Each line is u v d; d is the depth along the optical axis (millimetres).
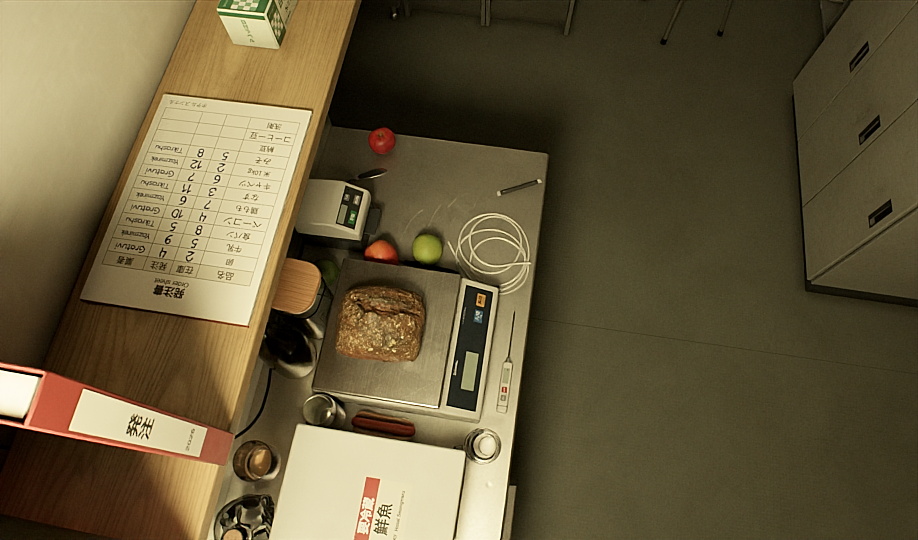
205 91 802
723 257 2201
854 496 1887
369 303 1100
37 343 655
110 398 412
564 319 2119
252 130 769
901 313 2114
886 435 1957
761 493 1896
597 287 2162
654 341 2086
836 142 1988
